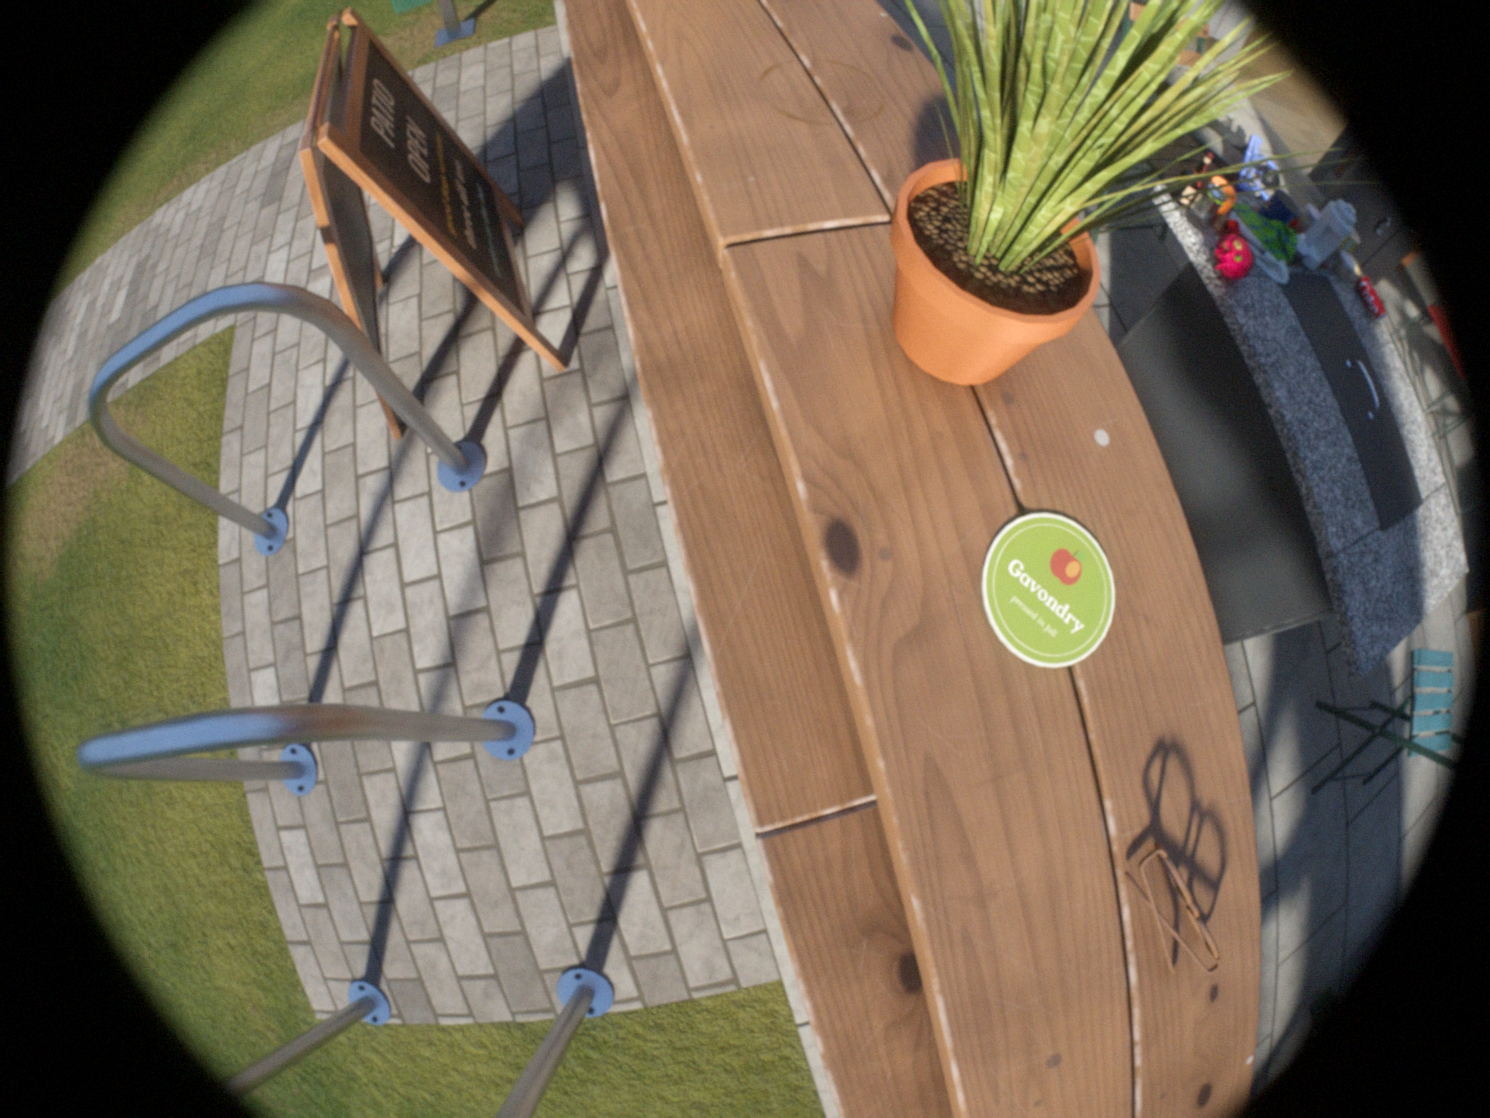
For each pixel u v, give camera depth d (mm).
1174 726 391
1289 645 1483
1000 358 389
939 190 368
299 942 1227
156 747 541
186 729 554
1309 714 1433
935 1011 356
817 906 402
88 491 1499
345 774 1351
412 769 1365
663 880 1331
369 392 1586
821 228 480
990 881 367
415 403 1208
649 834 1355
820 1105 1189
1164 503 430
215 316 722
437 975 1242
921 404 441
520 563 1487
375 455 1543
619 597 1475
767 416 467
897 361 448
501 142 1820
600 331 1635
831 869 408
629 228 522
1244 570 1315
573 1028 1035
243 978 1171
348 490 1519
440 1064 1173
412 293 1664
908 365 448
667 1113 1175
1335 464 945
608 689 1427
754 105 513
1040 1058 332
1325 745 1409
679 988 1268
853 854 411
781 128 505
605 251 1699
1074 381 451
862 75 532
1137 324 1500
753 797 419
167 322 682
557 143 1814
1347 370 1006
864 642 402
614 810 1365
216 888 1236
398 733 839
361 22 858
